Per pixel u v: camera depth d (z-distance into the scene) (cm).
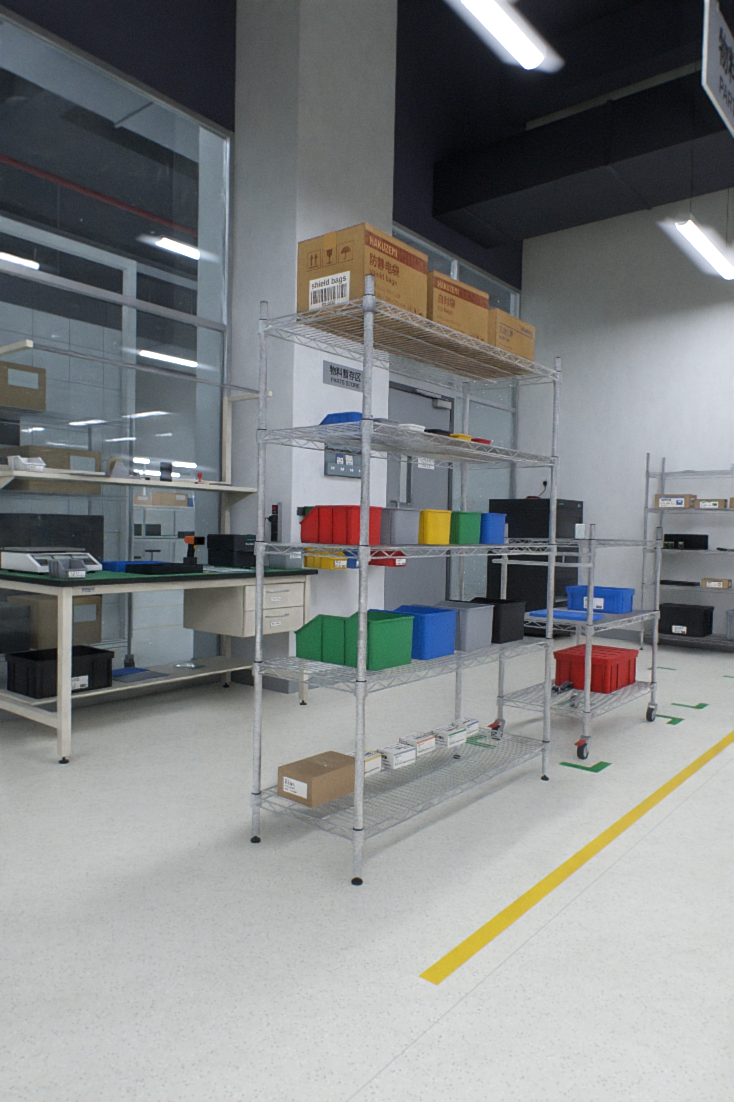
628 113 523.1
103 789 275.7
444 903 196.9
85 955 169.8
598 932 184.2
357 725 204.6
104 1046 140.4
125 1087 130.3
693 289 649.4
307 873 212.3
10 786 276.8
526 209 609.0
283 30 433.9
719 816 262.0
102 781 284.2
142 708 397.7
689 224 481.5
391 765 259.5
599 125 536.3
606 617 359.0
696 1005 156.4
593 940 180.5
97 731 352.1
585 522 714.2
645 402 676.8
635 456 683.2
